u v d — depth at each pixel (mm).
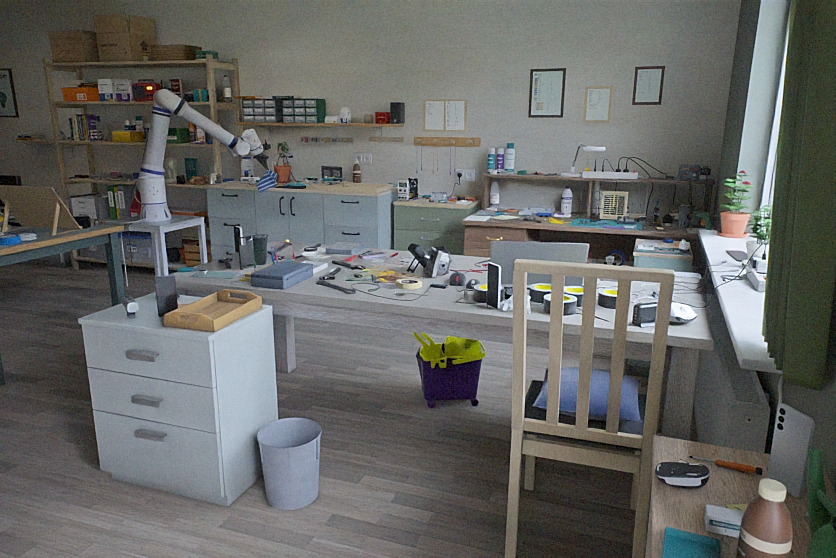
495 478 2615
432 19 4745
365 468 2685
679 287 2664
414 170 5072
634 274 1728
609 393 1941
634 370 3660
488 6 4587
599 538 2252
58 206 3819
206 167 5745
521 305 1881
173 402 2340
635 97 4374
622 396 2059
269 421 2626
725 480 1276
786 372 1447
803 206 1363
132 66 5608
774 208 1658
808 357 1405
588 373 1937
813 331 1389
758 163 3307
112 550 2189
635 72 4337
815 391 1524
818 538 936
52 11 5928
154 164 4397
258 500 2464
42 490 2537
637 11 4268
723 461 1321
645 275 1720
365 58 4995
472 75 4739
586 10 4373
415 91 4918
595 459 2018
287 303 2636
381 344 4135
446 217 4657
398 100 4982
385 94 5007
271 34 5225
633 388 2146
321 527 2304
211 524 2322
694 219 3873
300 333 4339
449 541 2231
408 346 4101
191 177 5488
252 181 5181
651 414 1897
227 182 5256
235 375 2374
